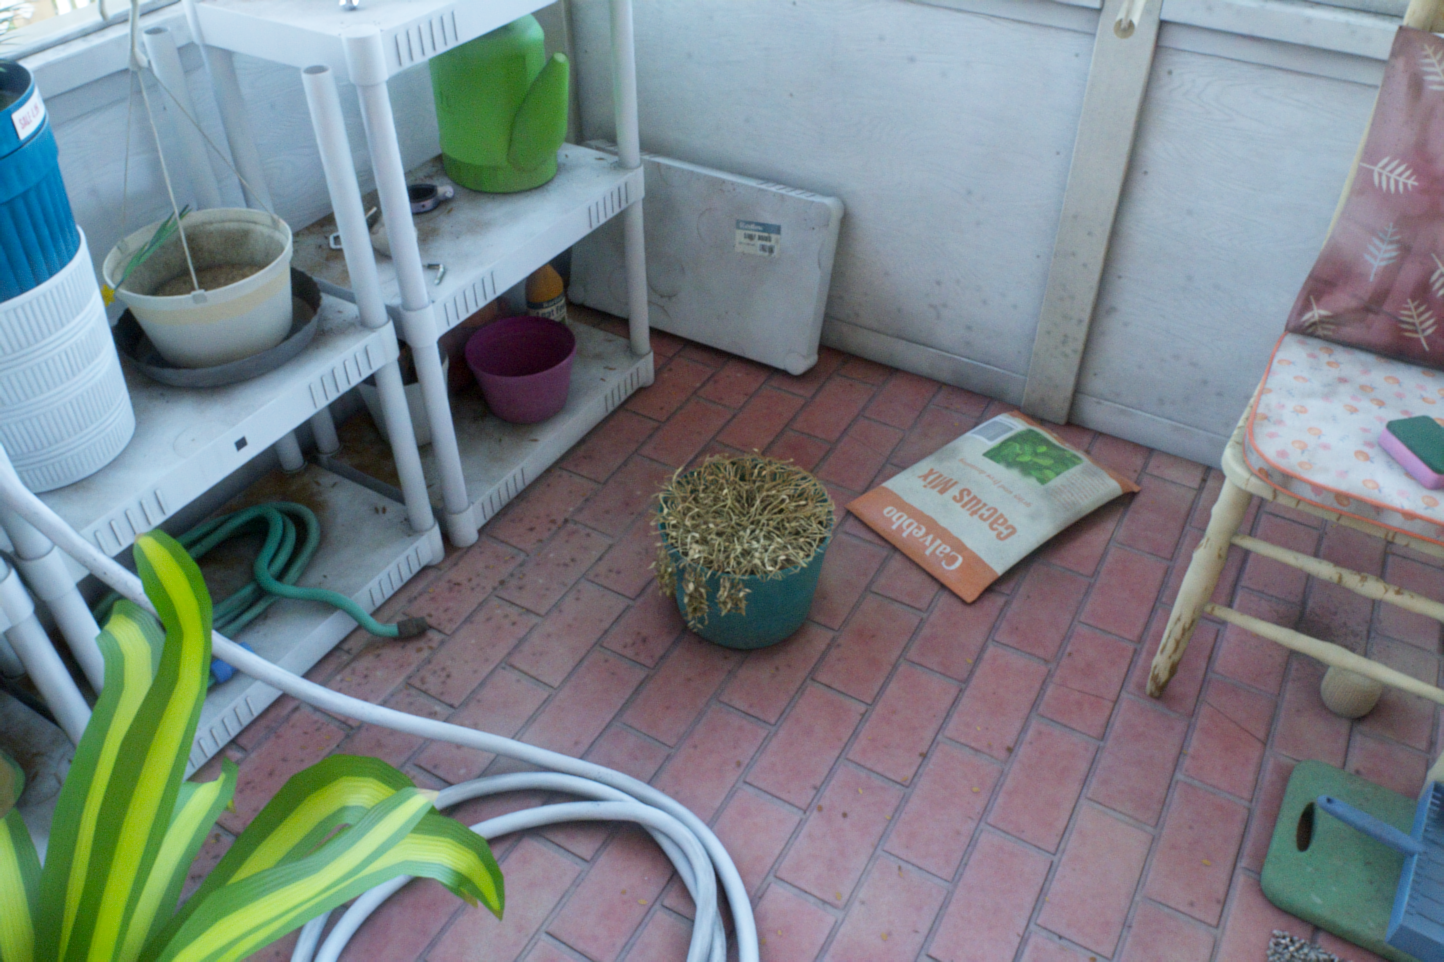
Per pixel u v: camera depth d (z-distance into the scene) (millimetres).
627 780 1550
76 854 929
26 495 1155
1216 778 1571
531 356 2175
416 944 1395
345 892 861
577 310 2527
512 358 2168
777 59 2086
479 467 1990
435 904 1436
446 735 1518
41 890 911
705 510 1727
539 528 1979
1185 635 1580
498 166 1889
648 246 2372
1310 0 1611
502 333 2139
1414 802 1502
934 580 1873
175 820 1026
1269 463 1335
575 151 2058
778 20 2040
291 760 1606
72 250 1243
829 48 2020
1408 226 1396
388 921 1418
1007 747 1614
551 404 2073
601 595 1853
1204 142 1776
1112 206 1889
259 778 1583
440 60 1810
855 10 1953
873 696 1689
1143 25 1701
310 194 1967
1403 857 1439
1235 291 1887
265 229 1596
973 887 1449
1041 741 1624
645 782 1576
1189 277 1915
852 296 2306
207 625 885
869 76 2011
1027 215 2006
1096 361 2100
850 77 2031
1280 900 1405
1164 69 1745
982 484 1980
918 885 1452
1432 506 1264
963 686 1705
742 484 1744
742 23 2081
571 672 1732
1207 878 1453
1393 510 1270
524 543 1950
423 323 1650
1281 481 1334
